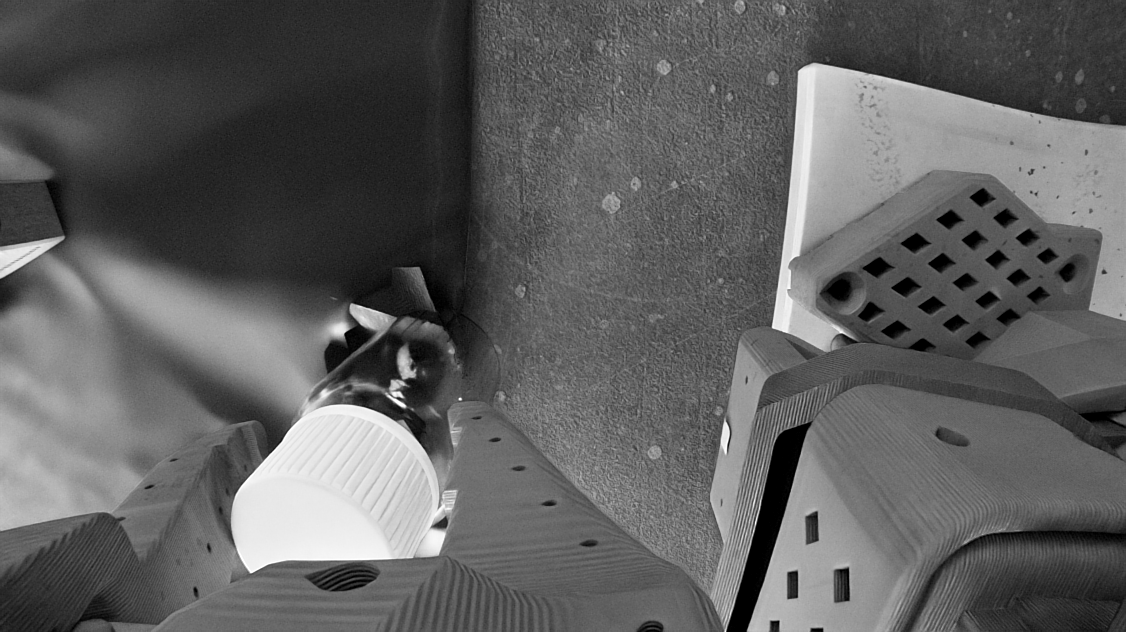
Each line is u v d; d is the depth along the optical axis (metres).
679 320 0.149
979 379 0.060
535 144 0.140
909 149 0.123
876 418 0.055
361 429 0.089
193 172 0.145
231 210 0.146
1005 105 0.126
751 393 0.097
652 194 0.141
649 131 0.137
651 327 0.150
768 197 0.139
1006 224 0.112
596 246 0.146
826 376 0.067
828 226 0.130
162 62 0.133
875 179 0.126
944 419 0.052
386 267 0.144
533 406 0.159
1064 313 0.112
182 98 0.138
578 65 0.134
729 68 0.131
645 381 0.155
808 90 0.123
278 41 0.134
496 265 0.149
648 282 0.147
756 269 0.145
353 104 0.138
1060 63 0.121
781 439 0.080
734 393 0.108
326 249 0.144
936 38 0.123
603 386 0.156
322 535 0.076
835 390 0.065
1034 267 0.113
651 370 0.154
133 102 0.137
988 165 0.122
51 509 0.188
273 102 0.139
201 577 0.063
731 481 0.103
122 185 0.147
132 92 0.135
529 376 0.156
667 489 0.163
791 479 0.074
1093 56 0.120
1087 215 0.123
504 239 0.147
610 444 0.160
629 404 0.157
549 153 0.140
